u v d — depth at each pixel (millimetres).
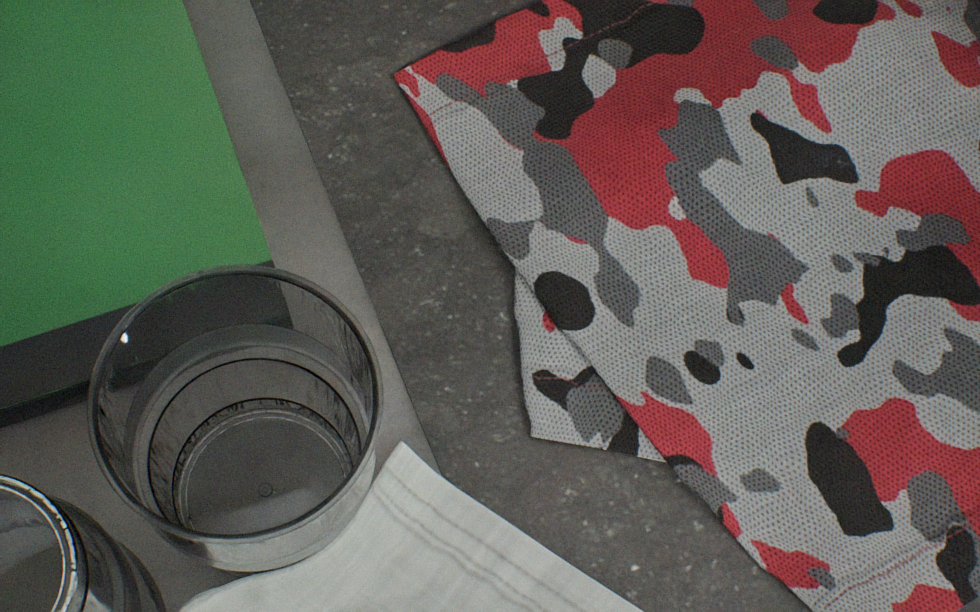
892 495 663
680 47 717
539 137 708
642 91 709
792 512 662
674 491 668
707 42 714
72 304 676
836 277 687
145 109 701
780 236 688
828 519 660
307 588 643
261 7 732
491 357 685
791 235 688
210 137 697
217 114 700
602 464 671
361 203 705
